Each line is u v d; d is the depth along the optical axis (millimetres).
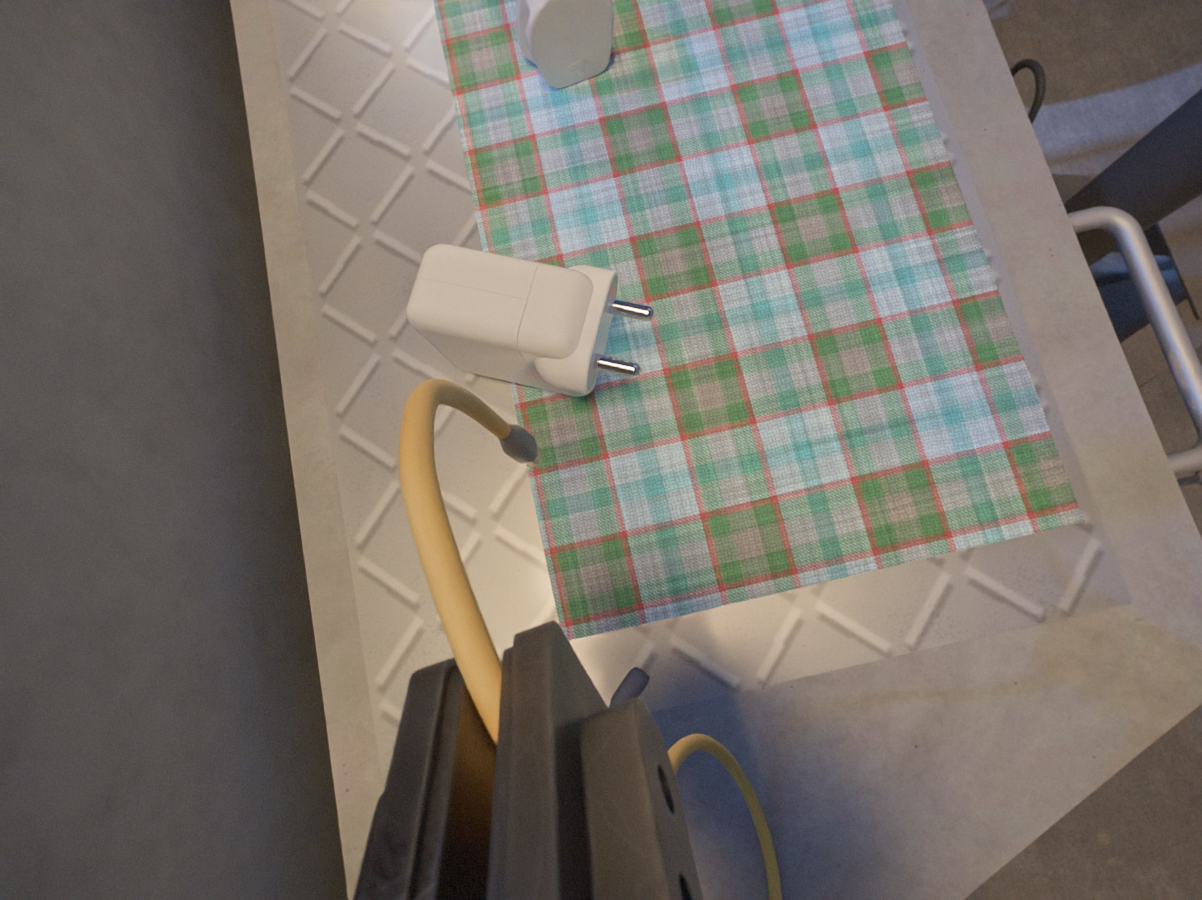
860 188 293
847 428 273
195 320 298
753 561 266
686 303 289
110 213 261
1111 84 1175
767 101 305
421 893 55
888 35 306
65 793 188
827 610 261
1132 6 1200
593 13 278
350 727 267
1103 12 1202
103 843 196
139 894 204
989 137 295
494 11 325
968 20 307
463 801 65
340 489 285
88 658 205
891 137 297
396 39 327
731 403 279
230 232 346
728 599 264
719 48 312
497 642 268
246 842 253
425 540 78
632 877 56
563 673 74
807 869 245
